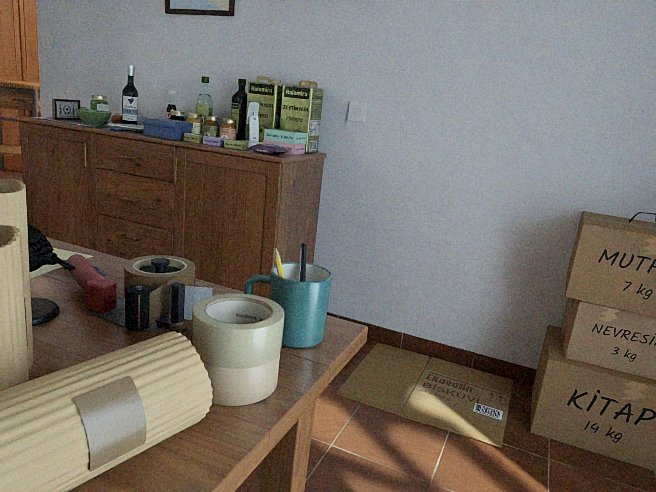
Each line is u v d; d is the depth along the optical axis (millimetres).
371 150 2264
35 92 3660
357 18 2171
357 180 2320
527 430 1850
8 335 419
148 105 2720
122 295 782
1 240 452
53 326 662
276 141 2135
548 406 1792
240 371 523
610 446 1737
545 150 1976
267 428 504
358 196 2334
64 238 2583
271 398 555
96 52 2792
